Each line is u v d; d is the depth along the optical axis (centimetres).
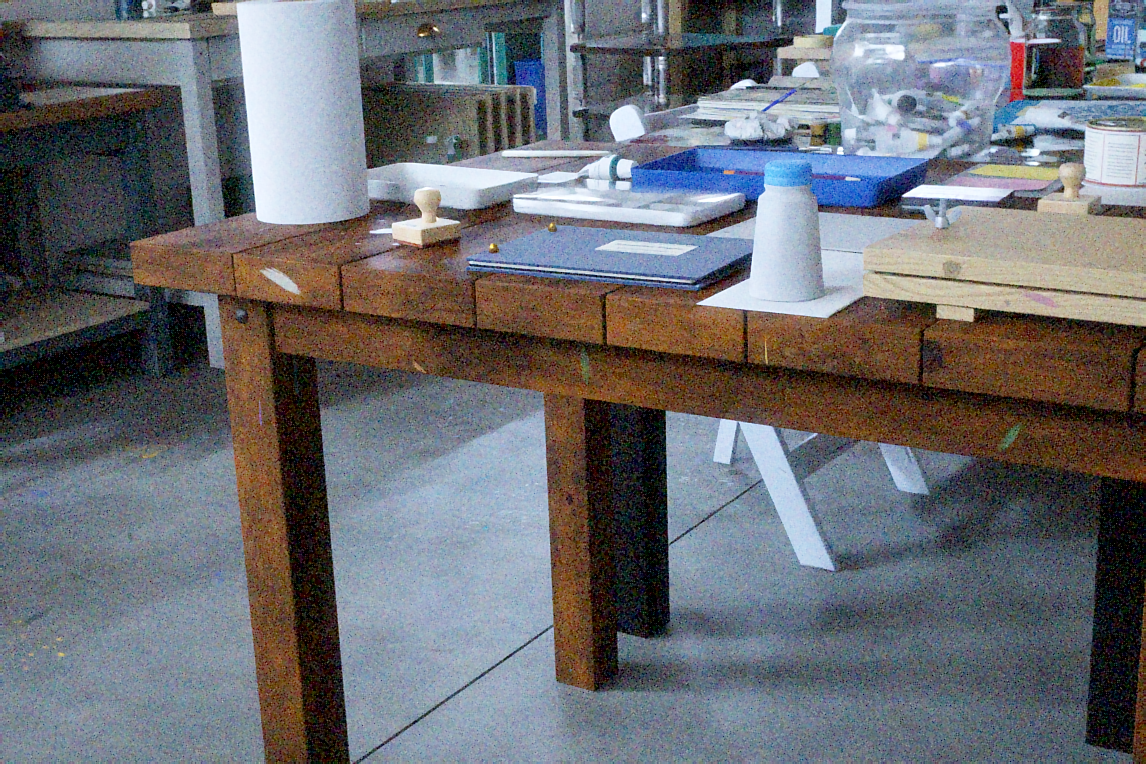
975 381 117.8
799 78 279.0
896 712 224.1
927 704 226.0
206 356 424.0
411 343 155.6
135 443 354.3
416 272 144.8
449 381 392.6
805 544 273.5
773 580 269.5
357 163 171.6
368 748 219.7
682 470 324.1
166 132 480.7
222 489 323.2
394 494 316.7
